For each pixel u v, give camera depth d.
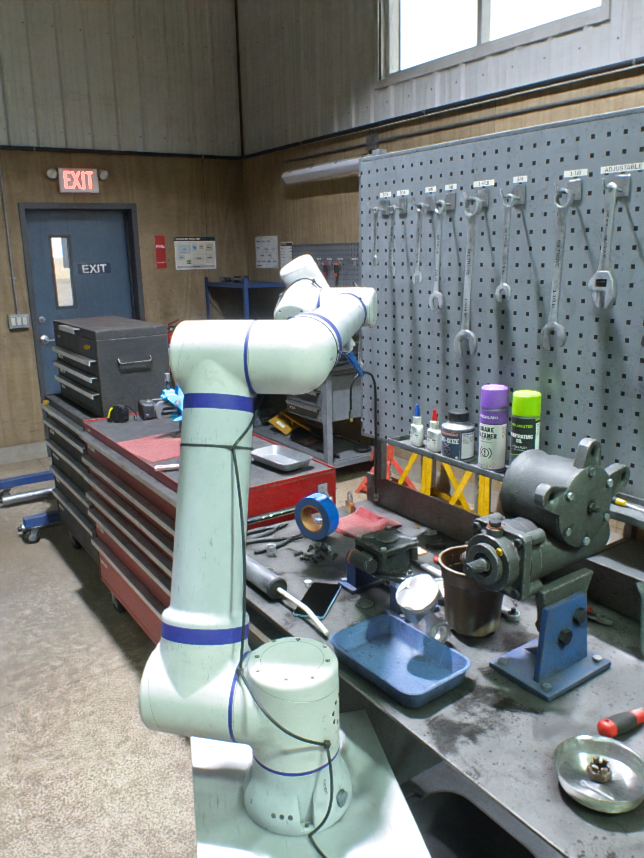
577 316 1.546
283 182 6.164
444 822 1.906
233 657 1.211
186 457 1.240
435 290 1.836
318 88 5.539
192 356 1.242
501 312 1.726
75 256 6.162
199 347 1.240
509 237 1.620
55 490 4.139
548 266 1.588
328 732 1.174
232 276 6.880
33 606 3.554
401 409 2.108
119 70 5.922
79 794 2.295
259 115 6.352
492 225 1.704
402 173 1.939
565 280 1.557
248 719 1.156
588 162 1.461
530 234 1.615
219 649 1.196
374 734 1.421
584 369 1.553
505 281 1.641
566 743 1.142
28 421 6.059
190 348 1.243
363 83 5.096
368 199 2.078
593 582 1.668
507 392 1.693
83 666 3.024
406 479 5.043
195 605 1.206
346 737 1.414
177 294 6.598
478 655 1.466
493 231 1.705
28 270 5.807
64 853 2.061
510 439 1.767
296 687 1.125
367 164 2.056
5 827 2.159
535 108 3.878
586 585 1.399
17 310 5.802
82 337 3.521
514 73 3.997
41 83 5.605
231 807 1.239
